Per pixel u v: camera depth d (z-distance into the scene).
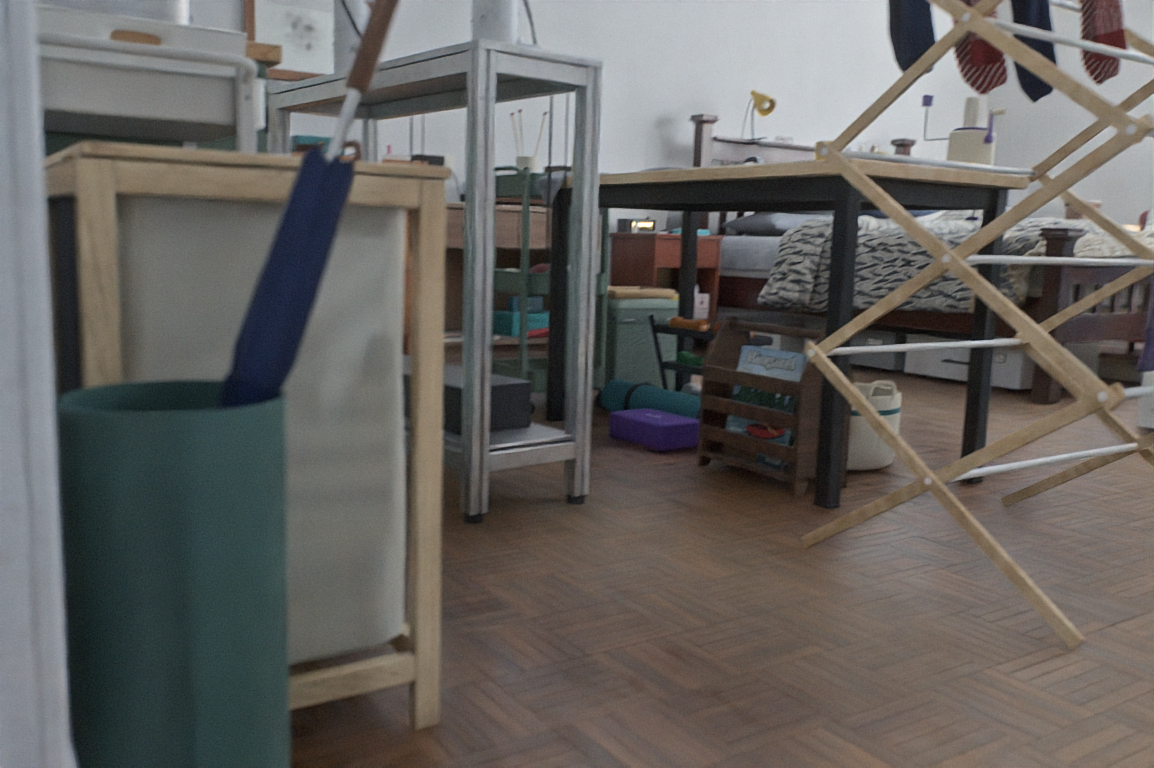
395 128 4.561
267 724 0.853
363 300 1.066
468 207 1.884
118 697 0.789
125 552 0.771
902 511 2.157
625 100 5.234
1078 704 1.259
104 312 0.903
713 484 2.346
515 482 2.305
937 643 1.440
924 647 1.424
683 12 5.362
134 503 0.766
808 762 1.097
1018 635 1.480
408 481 2.284
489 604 1.538
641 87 5.278
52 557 0.612
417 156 4.390
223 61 1.370
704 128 5.305
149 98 1.385
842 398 2.135
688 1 5.371
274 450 0.835
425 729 1.144
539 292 3.118
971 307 4.016
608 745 1.121
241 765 0.831
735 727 1.171
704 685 1.280
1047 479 2.130
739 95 5.655
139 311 0.944
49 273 1.251
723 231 5.515
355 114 2.670
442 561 1.733
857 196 2.076
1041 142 6.567
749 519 2.057
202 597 0.791
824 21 5.938
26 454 0.597
